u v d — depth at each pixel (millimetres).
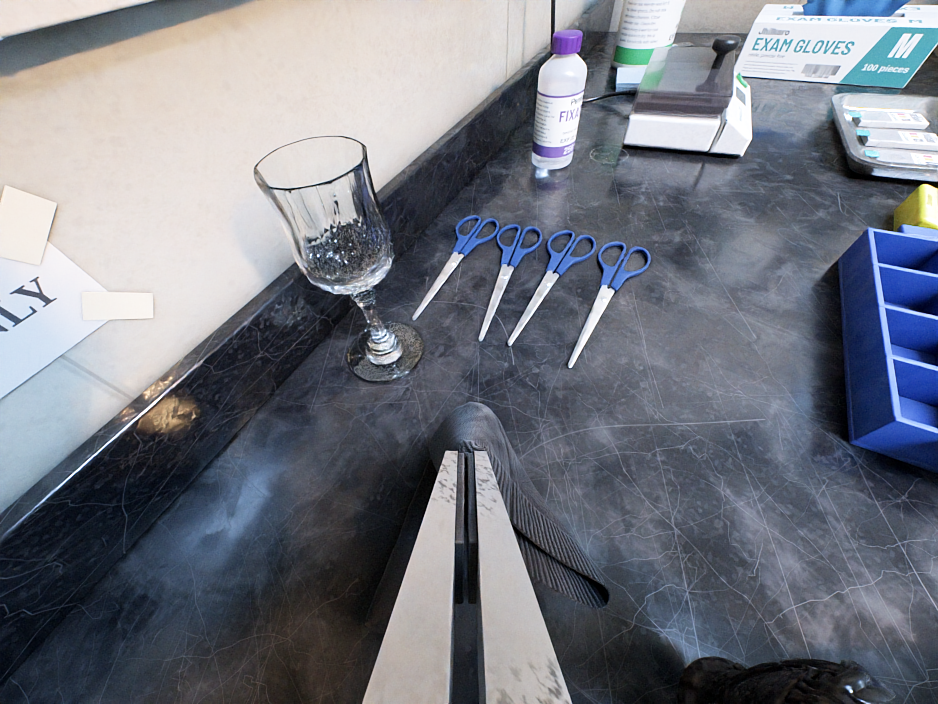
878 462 225
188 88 193
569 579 120
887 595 186
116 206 182
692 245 365
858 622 180
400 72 326
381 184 353
